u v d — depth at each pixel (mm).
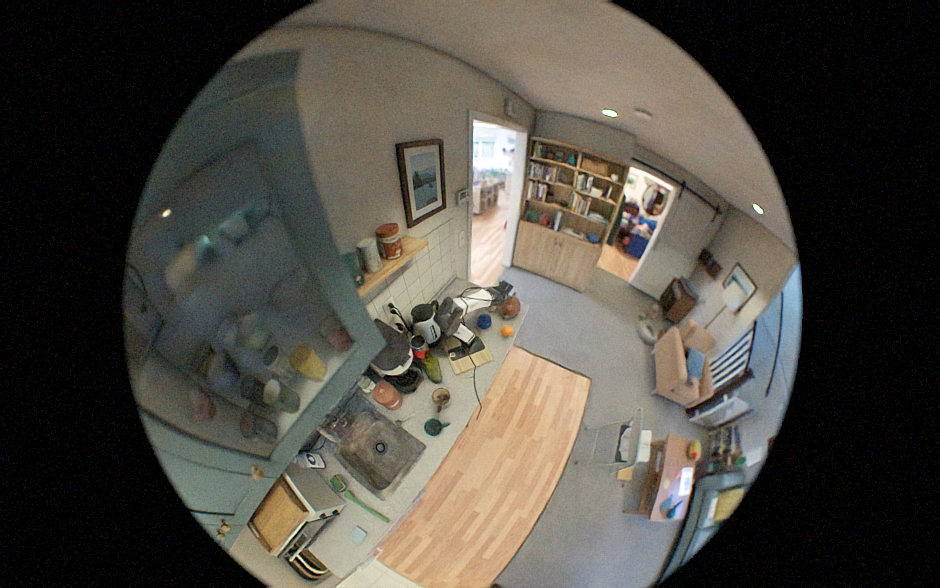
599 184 1741
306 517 270
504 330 1114
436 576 525
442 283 1364
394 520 473
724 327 943
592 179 1614
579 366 1912
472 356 1048
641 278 2637
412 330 1138
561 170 1905
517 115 1211
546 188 2042
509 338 1132
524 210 2462
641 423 774
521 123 1351
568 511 906
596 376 1806
